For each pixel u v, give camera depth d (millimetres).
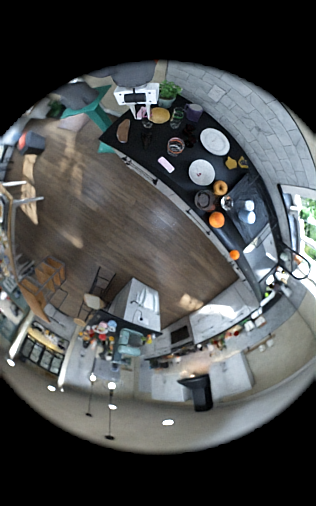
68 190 1190
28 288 982
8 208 504
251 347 1354
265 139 195
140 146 429
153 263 1895
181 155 464
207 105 212
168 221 1555
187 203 610
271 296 1246
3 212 443
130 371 3032
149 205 1433
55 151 778
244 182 519
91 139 842
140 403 1616
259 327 1462
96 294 2259
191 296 2374
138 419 568
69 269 1899
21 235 1380
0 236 610
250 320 1557
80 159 982
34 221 1310
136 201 1395
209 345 1943
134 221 1533
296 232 528
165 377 1950
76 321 1808
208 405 811
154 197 1381
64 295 2319
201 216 651
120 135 369
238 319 1613
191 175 514
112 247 1715
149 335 1425
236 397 690
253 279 974
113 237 1634
